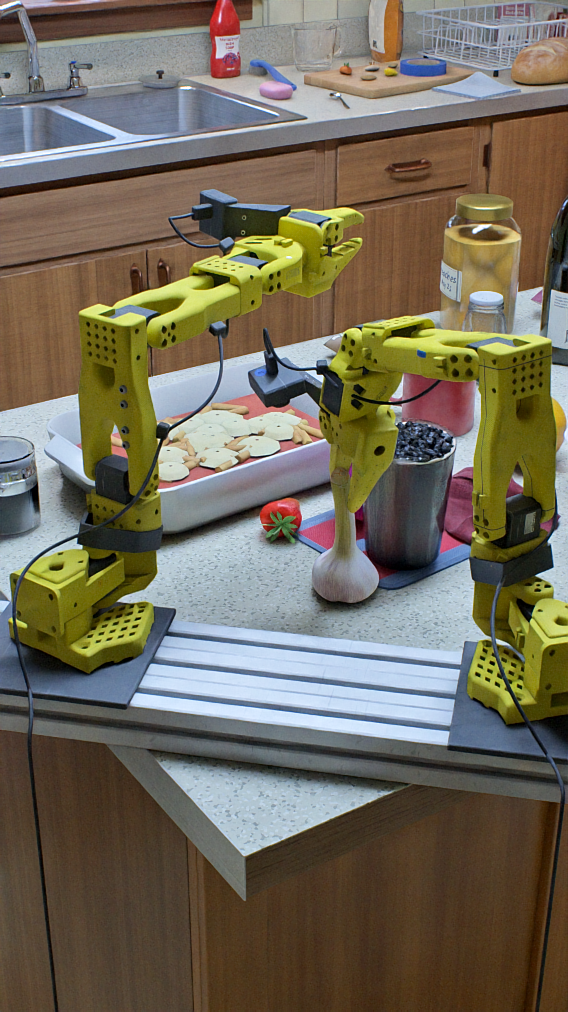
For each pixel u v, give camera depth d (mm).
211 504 1333
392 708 1016
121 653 1057
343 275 3222
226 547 1315
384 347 1053
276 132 2944
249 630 1111
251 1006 1185
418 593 1240
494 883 1335
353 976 1269
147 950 1249
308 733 999
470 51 3558
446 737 985
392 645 1091
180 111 3344
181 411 1532
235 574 1270
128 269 2905
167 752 1036
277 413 1483
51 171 2700
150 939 1234
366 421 1129
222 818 970
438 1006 1366
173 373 1705
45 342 2865
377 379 1110
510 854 1331
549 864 1355
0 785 1526
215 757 1027
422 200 3264
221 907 1114
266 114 3090
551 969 1434
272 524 1318
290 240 1157
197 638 1109
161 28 3397
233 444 1422
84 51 3290
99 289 2886
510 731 982
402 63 3361
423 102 3177
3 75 3047
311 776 1011
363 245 3220
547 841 1348
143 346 1018
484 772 988
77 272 2843
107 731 1037
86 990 1446
